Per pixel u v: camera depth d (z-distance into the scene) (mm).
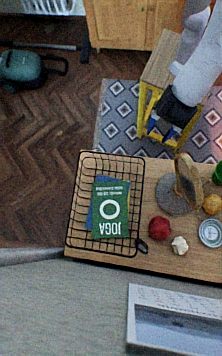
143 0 1648
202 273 939
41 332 255
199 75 508
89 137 2085
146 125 2053
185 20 1009
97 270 873
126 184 1029
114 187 1032
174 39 1363
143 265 965
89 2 1724
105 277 733
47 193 2009
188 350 245
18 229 1966
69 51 2295
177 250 929
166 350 233
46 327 271
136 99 2115
